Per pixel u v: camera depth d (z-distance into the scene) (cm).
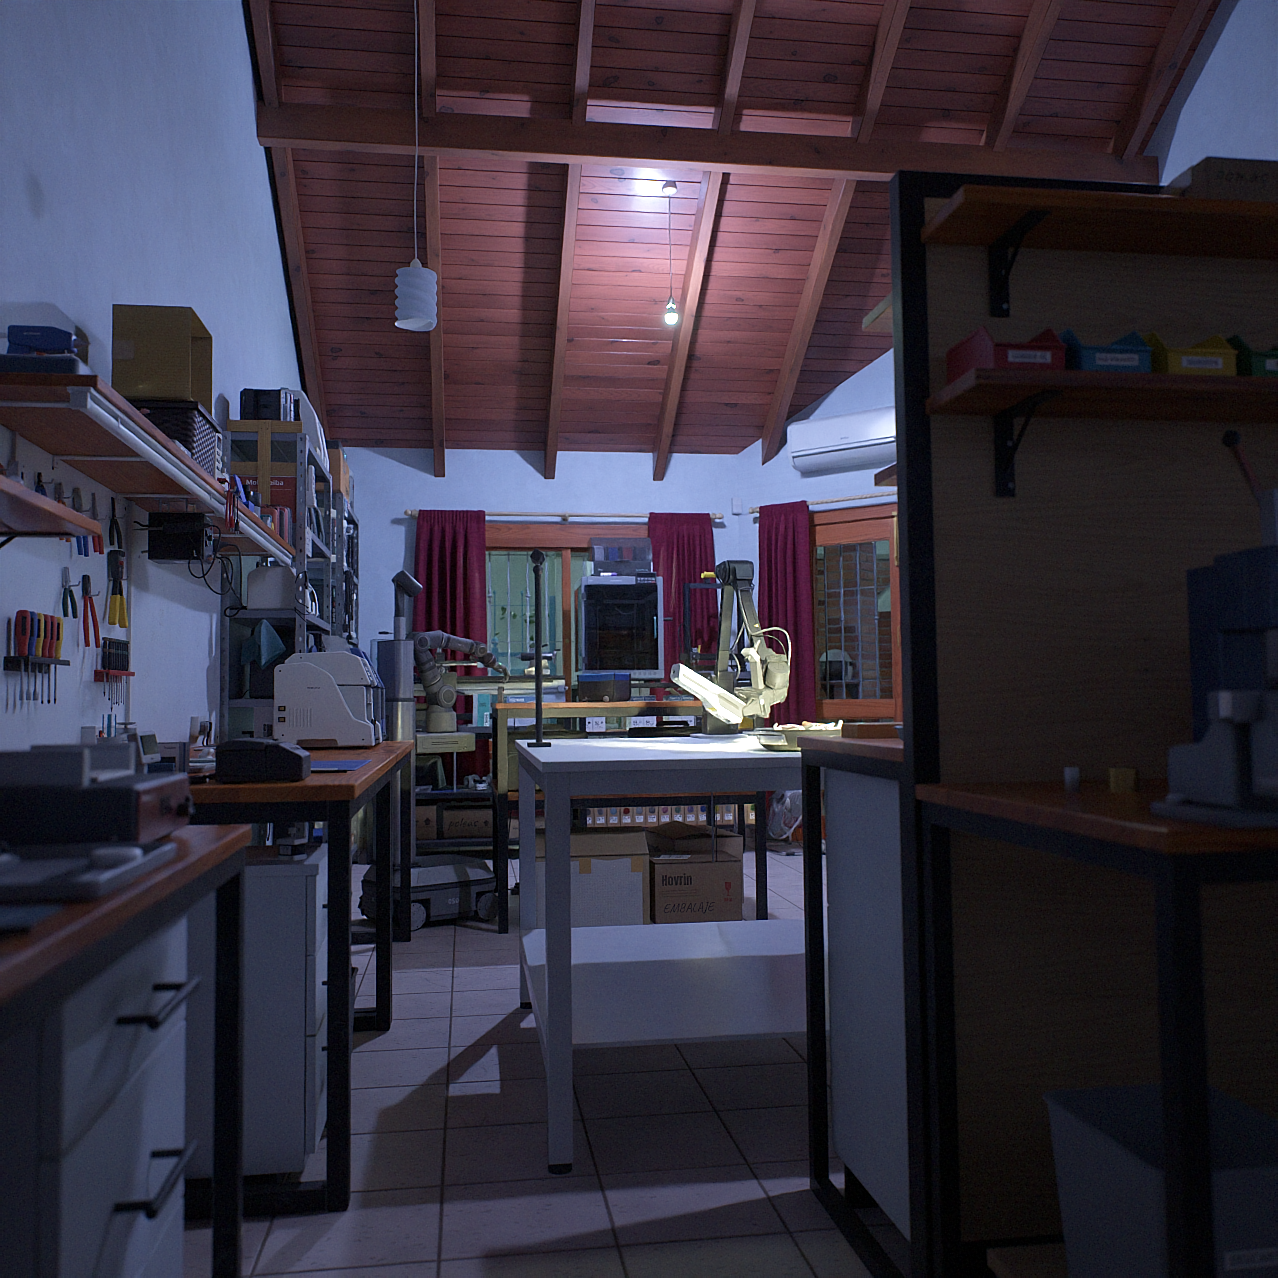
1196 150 579.4
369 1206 212.4
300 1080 217.2
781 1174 224.5
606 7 536.9
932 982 160.0
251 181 530.1
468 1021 334.5
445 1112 261.1
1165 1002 106.6
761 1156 233.4
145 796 117.0
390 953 328.0
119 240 327.2
